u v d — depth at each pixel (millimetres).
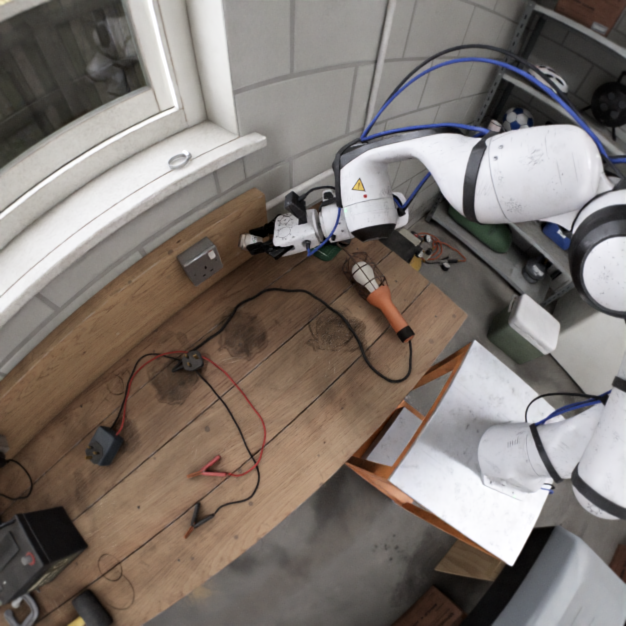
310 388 640
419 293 768
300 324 709
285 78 460
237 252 725
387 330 712
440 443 553
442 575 1060
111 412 579
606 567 474
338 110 634
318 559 1120
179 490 518
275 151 609
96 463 481
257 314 715
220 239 638
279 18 338
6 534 290
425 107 904
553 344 1332
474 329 1729
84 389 593
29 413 469
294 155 667
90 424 559
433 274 1906
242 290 744
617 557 922
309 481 548
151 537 462
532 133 194
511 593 587
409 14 473
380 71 575
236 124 484
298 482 546
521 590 565
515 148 207
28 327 406
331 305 737
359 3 386
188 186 511
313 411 617
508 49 853
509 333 1512
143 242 526
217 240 633
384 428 1206
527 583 571
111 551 430
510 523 462
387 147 363
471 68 875
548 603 458
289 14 340
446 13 527
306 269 782
